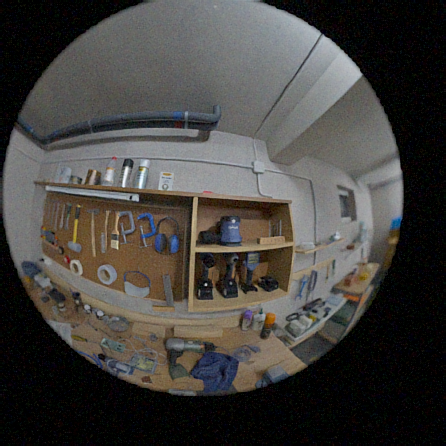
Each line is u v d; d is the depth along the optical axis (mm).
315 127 433
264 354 241
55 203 549
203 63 376
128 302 528
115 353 171
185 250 637
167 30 198
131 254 595
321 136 475
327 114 325
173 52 312
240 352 296
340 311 397
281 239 534
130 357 183
